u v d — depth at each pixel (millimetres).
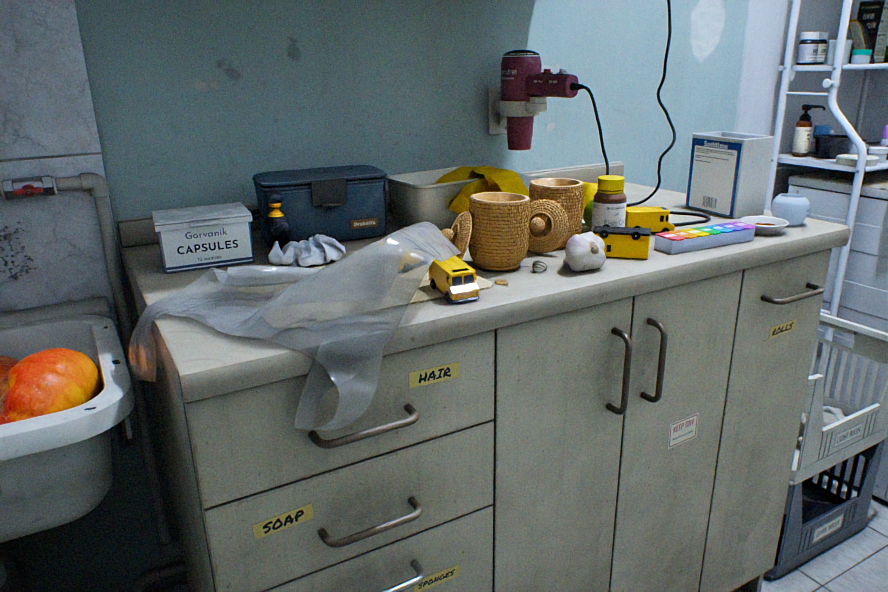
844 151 1847
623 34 1591
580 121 1602
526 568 1078
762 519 1409
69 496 830
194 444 741
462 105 1435
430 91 1389
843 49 1698
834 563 1648
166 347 757
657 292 1044
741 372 1217
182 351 745
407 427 879
